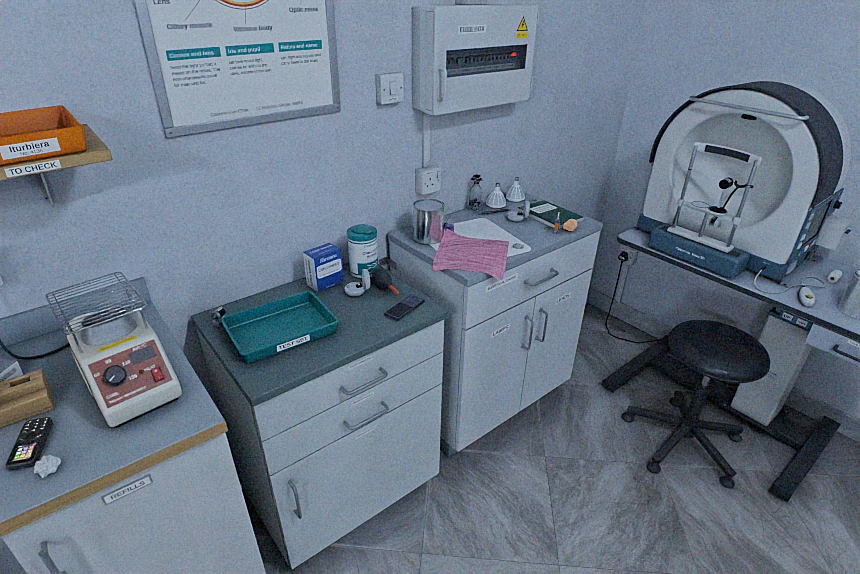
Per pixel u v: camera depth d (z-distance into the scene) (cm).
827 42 178.8
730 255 178.8
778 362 198.8
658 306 268.8
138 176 125.7
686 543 172.3
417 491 190.1
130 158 122.9
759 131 187.5
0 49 99.6
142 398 99.1
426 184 181.4
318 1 135.2
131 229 129.7
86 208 121.3
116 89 115.2
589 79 222.0
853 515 180.9
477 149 196.4
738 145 196.1
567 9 195.9
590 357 259.5
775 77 195.1
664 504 185.6
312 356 131.7
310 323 143.6
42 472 87.6
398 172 176.9
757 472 197.9
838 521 178.9
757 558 167.4
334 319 139.9
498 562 166.6
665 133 192.5
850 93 178.4
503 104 195.3
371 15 146.9
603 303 294.9
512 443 210.5
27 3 99.3
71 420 100.5
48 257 120.3
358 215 173.6
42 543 88.7
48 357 117.3
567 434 214.9
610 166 261.6
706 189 202.7
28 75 104.2
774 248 175.0
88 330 99.0
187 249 141.2
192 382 110.8
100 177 120.5
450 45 154.1
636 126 246.7
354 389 135.6
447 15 149.0
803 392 223.1
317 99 146.6
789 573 162.7
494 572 163.7
